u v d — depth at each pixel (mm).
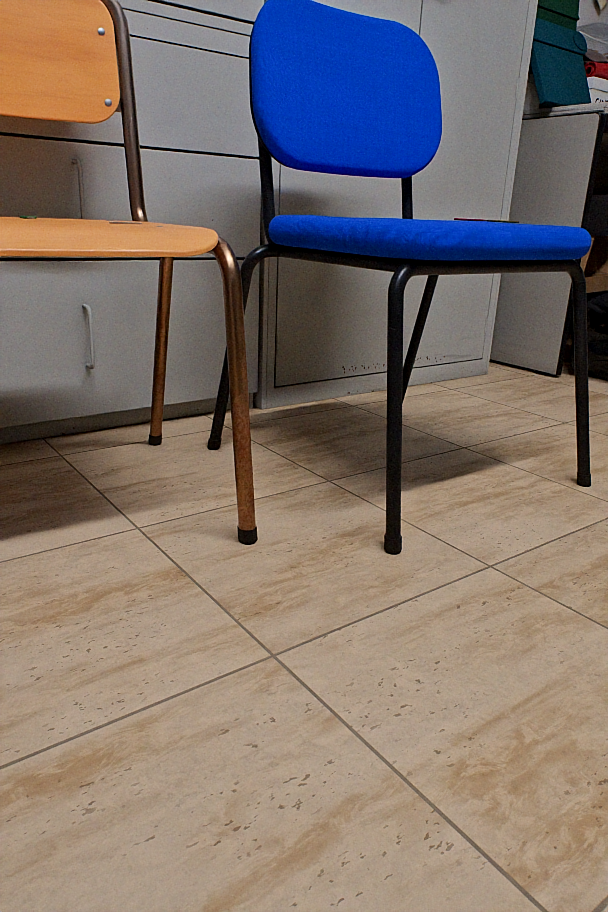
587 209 1900
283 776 564
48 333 1256
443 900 468
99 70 1043
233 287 856
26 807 525
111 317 1319
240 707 641
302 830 516
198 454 1294
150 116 1250
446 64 1625
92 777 555
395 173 1284
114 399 1373
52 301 1243
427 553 950
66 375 1300
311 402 1683
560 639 767
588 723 640
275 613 793
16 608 781
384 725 626
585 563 942
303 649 730
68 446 1306
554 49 1961
